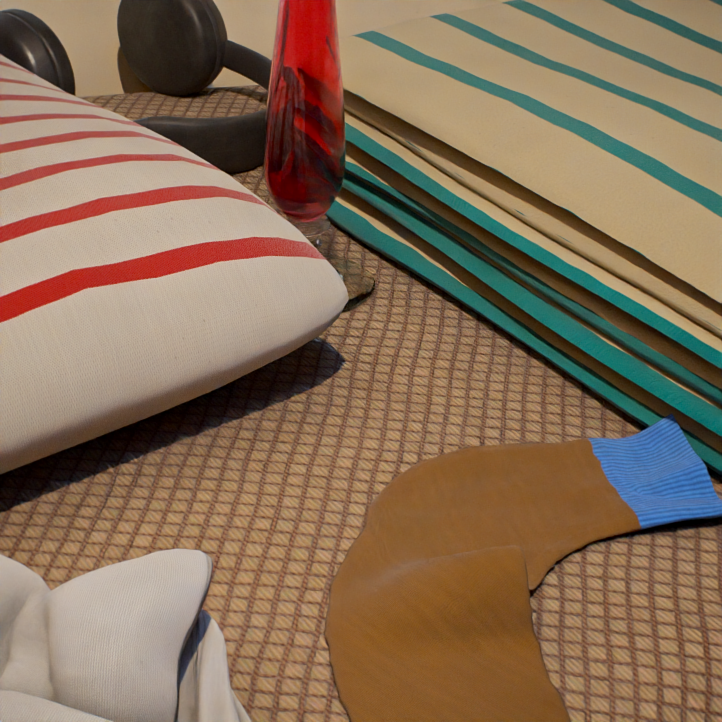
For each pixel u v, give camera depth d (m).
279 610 0.666
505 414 0.802
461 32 0.998
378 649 0.641
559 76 0.928
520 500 0.735
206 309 0.741
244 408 0.798
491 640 0.646
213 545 0.701
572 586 0.687
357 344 0.857
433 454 0.768
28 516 0.717
